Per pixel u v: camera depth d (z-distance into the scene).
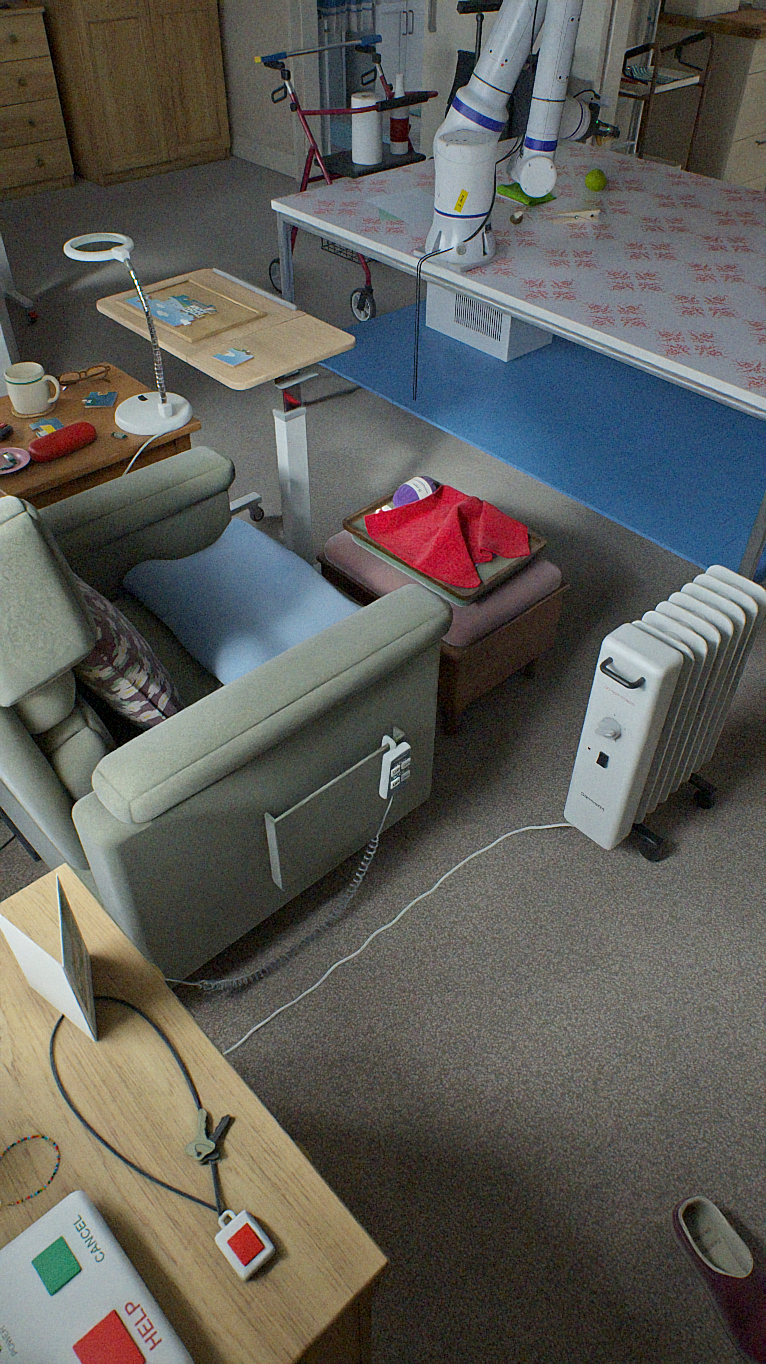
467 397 3.086
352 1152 1.585
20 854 2.023
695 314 2.365
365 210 2.932
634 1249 1.483
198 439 3.323
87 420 2.152
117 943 1.088
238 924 1.718
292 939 1.878
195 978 1.815
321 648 1.549
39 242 4.752
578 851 2.041
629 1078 1.681
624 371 3.235
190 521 2.008
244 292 2.402
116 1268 0.811
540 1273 1.458
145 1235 0.869
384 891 1.962
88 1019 0.972
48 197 5.277
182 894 1.541
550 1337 1.398
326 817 1.676
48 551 1.130
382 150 3.969
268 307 2.333
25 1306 0.789
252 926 1.758
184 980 1.812
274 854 1.639
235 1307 0.828
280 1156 0.920
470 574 2.080
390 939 1.880
